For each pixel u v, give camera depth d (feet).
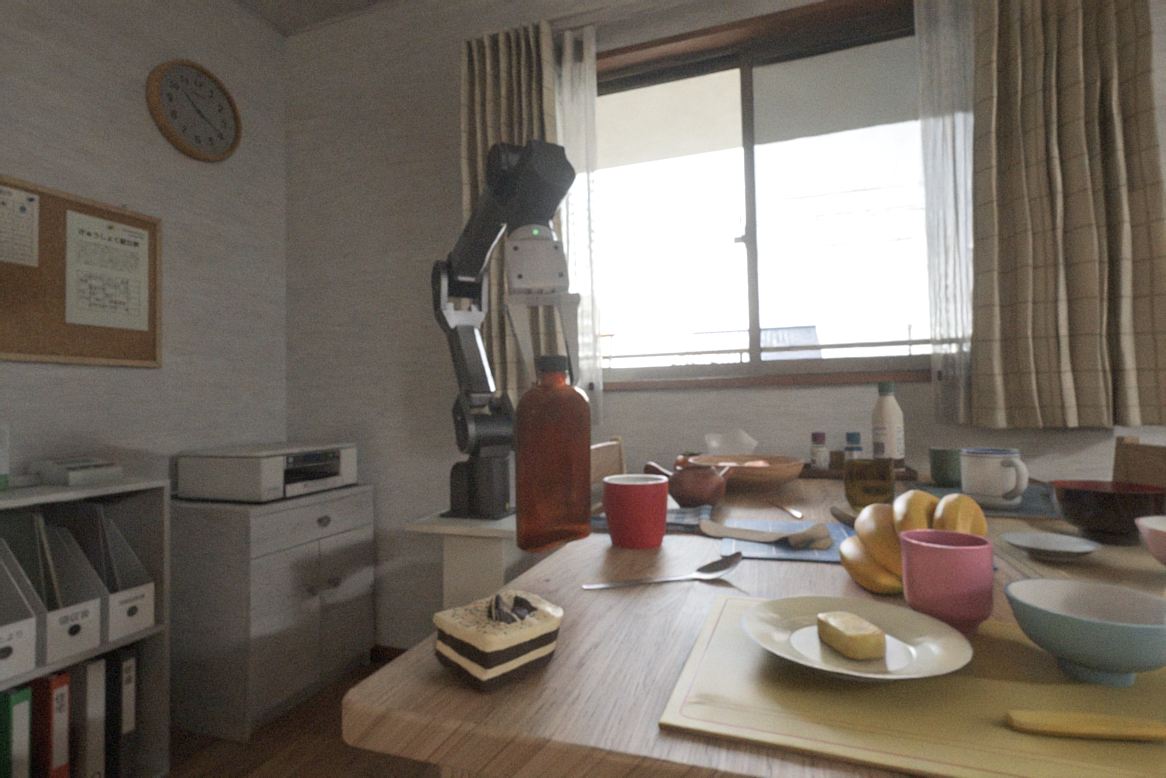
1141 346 4.428
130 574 4.974
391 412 7.013
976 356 4.775
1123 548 2.365
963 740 1.079
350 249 7.277
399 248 7.035
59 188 5.259
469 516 2.803
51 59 5.233
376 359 7.105
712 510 3.428
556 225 5.857
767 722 1.153
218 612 5.480
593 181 5.948
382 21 7.203
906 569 1.625
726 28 5.781
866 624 1.430
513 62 5.957
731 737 1.112
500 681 1.329
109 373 5.599
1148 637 1.177
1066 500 2.477
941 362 5.050
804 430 5.473
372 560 6.929
